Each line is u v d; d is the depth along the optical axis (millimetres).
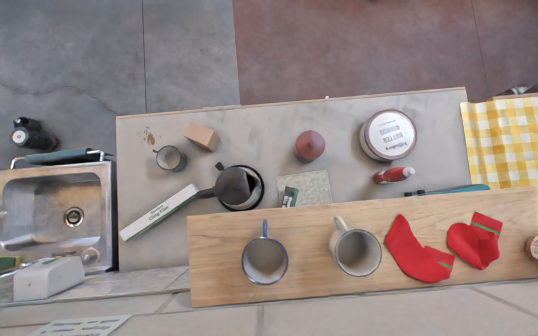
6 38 2156
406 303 564
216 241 652
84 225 1252
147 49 2138
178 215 1096
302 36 2143
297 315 552
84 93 2099
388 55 2120
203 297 637
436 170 1111
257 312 587
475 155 1115
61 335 544
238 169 896
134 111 2079
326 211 659
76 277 902
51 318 655
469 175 1108
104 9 2180
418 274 627
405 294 612
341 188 1105
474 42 2128
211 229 655
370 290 637
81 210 1258
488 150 1146
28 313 705
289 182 1105
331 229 654
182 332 520
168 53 2133
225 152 1125
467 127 1128
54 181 1255
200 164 1120
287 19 2161
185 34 2151
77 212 1258
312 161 1119
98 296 772
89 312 674
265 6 2175
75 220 1251
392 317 508
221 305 645
